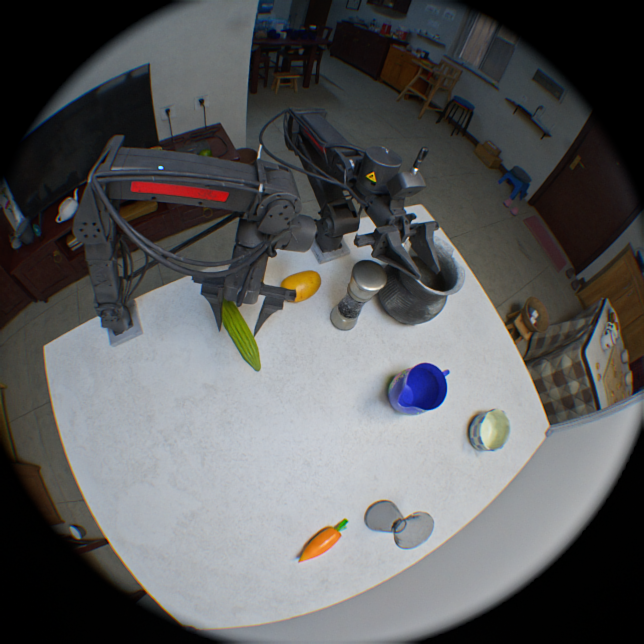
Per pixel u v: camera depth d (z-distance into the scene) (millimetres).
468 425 624
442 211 2080
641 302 1173
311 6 3330
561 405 1068
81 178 1005
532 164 2230
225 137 1358
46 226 965
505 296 1853
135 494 438
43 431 950
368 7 2444
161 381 556
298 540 467
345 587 419
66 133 696
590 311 1236
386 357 663
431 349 691
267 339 636
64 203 971
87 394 501
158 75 899
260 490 504
